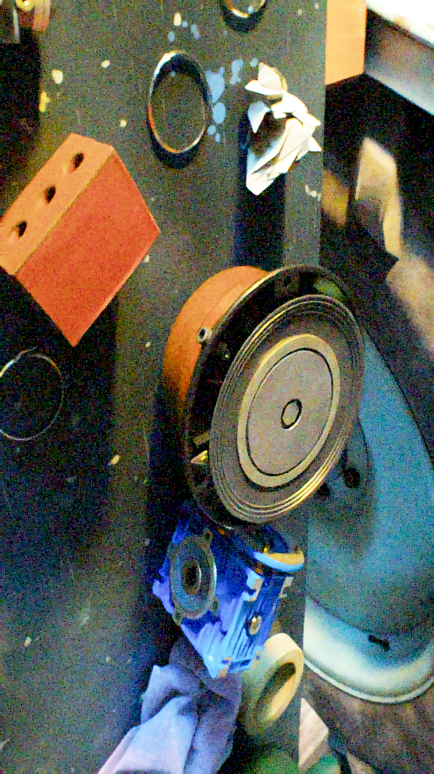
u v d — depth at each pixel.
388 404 0.767
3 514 0.358
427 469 0.647
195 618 0.440
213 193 0.384
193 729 0.522
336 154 0.572
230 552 0.442
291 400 0.366
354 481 0.948
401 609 0.907
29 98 0.284
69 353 0.351
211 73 0.350
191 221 0.379
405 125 0.512
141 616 0.488
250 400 0.340
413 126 0.560
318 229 0.471
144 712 0.538
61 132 0.301
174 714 0.512
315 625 1.120
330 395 0.382
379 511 0.866
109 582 0.446
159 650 0.524
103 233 0.280
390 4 0.475
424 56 0.439
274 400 0.351
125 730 0.532
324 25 0.399
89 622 0.447
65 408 0.362
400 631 0.930
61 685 0.450
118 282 0.297
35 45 0.277
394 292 0.561
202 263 0.398
